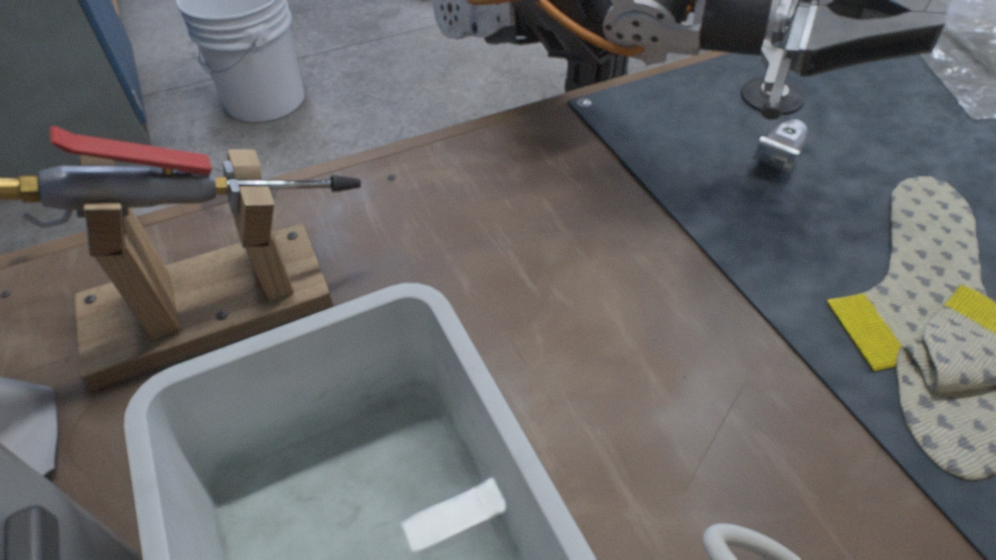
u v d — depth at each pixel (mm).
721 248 529
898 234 530
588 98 663
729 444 423
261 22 1908
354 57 2382
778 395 446
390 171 599
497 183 587
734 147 611
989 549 377
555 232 547
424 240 543
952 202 554
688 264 523
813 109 647
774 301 494
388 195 579
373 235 547
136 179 395
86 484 411
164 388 335
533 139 627
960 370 429
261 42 1931
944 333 455
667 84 677
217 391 355
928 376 441
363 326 372
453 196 577
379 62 2359
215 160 2018
